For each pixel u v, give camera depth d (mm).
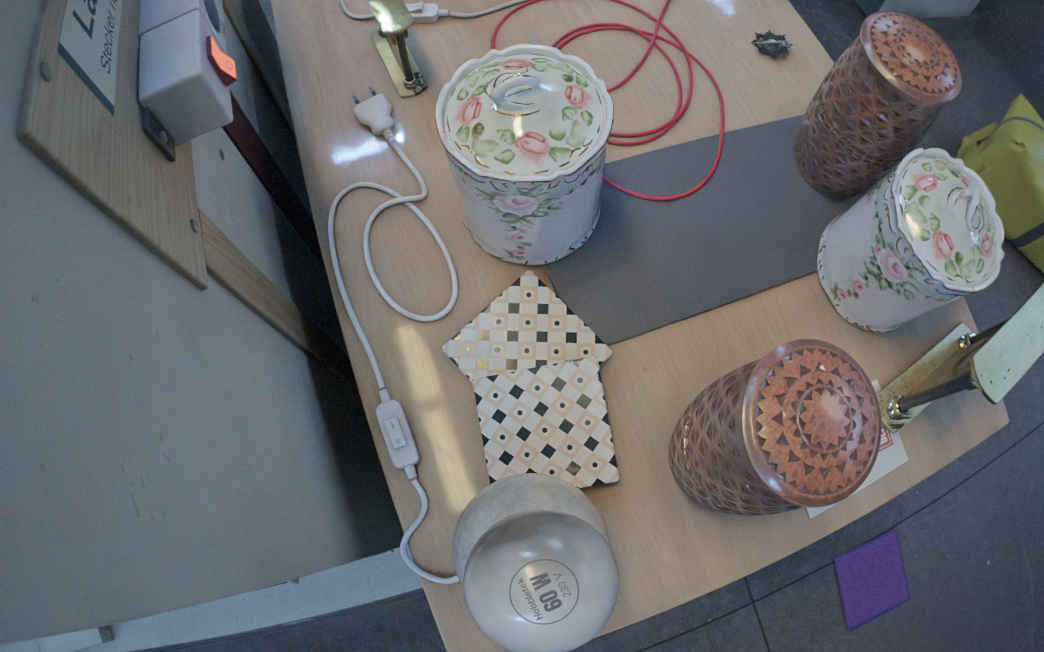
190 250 346
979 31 1665
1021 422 1283
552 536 218
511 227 487
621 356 534
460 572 399
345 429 647
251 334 438
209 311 366
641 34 625
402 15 513
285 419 454
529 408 502
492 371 523
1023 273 1399
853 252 481
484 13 636
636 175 576
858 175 507
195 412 300
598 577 213
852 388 329
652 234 560
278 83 876
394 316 546
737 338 537
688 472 426
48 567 143
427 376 532
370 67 622
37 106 192
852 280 494
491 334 530
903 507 1243
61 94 214
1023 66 1630
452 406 525
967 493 1242
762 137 588
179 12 322
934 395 437
